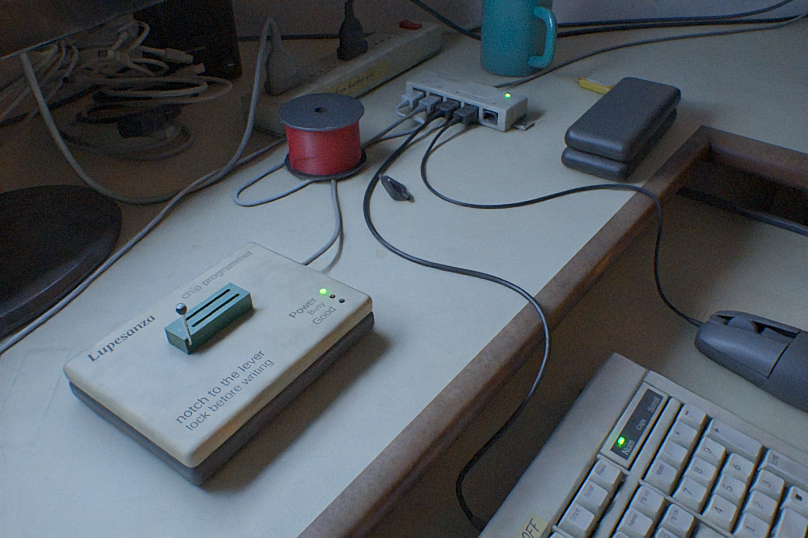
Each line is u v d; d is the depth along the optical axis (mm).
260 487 343
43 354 421
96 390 359
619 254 533
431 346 425
